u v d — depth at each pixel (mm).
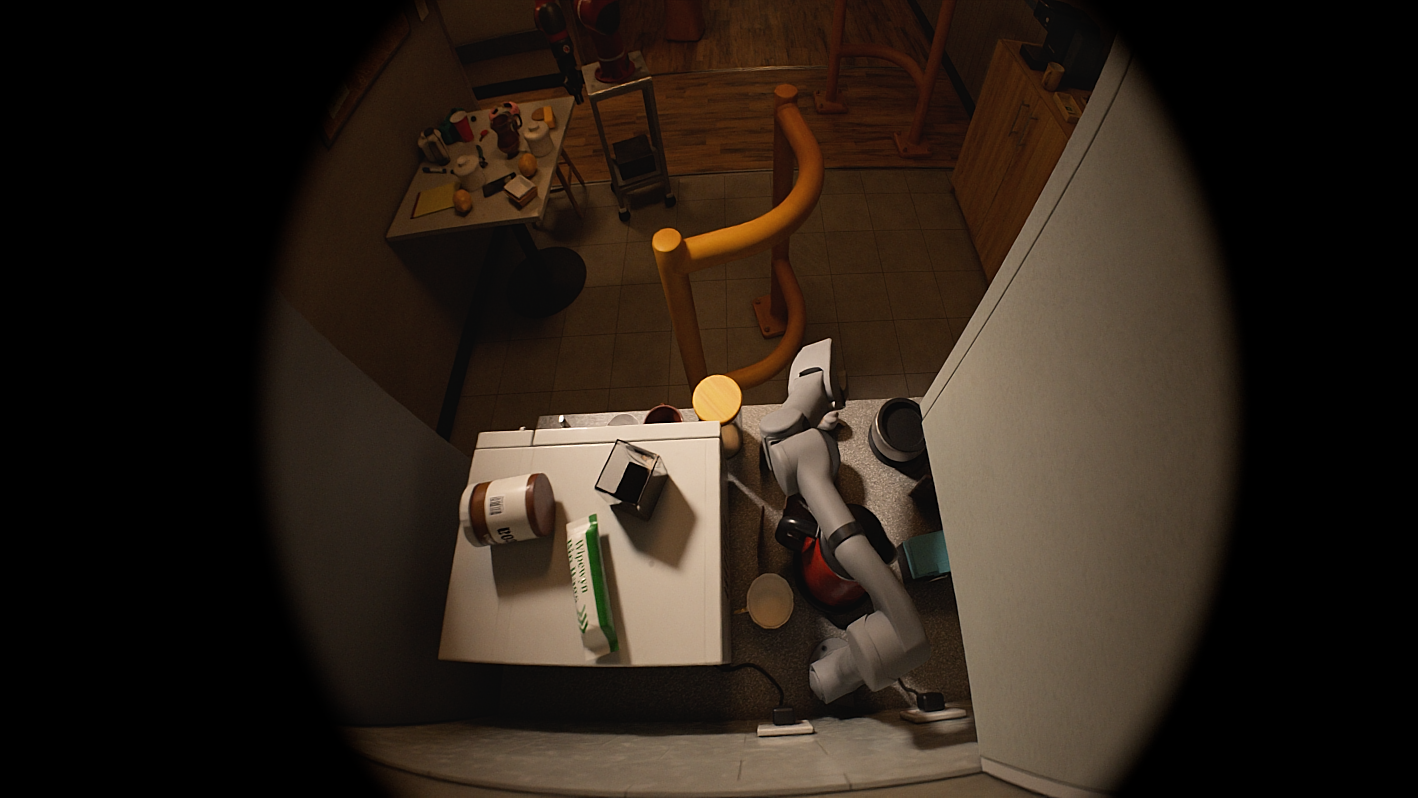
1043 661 277
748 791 357
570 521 721
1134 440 203
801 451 568
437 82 1941
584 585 628
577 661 633
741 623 901
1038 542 287
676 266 1157
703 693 848
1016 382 310
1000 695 331
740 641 887
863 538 485
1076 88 1798
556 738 614
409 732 536
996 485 341
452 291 2151
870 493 1009
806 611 908
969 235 2581
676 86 3309
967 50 3009
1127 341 205
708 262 1179
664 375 2218
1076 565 248
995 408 340
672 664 632
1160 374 185
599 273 2509
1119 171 198
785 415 646
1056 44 1770
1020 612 307
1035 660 286
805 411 677
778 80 3312
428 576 732
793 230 1227
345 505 562
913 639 443
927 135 3001
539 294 2434
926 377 2183
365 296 1570
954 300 2380
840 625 889
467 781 356
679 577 682
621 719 829
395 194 1717
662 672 865
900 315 2343
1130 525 205
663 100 3229
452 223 1670
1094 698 225
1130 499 206
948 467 429
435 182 1791
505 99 3359
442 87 1986
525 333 2347
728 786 372
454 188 1755
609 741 605
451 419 2120
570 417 1105
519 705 837
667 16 3491
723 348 2278
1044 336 275
